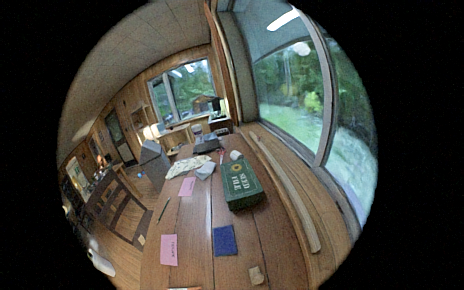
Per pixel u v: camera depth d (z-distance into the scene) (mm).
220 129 1593
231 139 848
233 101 719
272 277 112
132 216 1121
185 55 1427
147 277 115
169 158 2511
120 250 530
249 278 134
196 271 176
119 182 532
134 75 1368
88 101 571
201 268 186
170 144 2494
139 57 853
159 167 1321
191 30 738
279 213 284
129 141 2318
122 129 2079
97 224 732
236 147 723
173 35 726
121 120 1951
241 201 321
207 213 363
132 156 2606
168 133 1917
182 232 304
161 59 1367
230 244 239
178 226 327
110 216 1047
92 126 1691
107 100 1392
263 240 228
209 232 295
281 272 113
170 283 122
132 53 618
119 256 428
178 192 485
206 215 356
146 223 605
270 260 164
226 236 264
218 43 493
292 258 136
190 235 292
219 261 203
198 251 239
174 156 2534
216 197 420
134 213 1177
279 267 132
